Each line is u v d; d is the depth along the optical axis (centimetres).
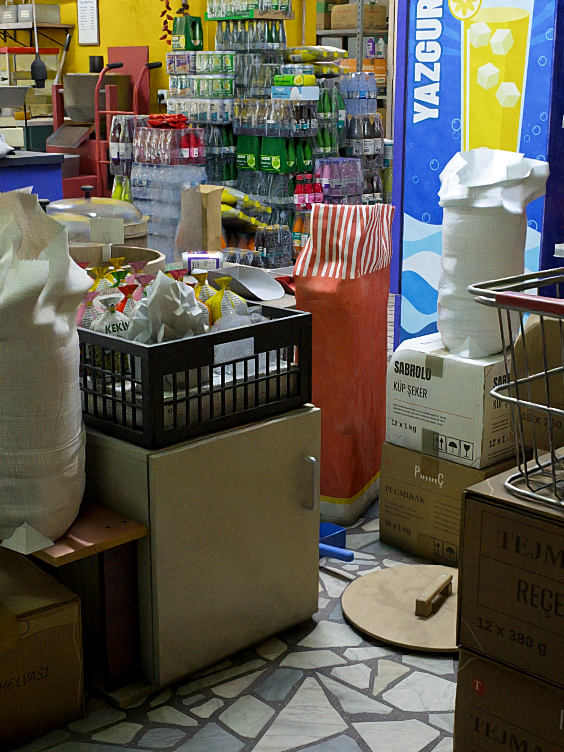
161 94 687.6
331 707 199.4
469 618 97.3
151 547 196.4
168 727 193.4
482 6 385.8
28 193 187.3
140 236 344.8
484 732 98.9
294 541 221.1
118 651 200.3
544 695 93.7
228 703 200.8
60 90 695.4
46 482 184.3
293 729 192.7
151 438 192.5
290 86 541.3
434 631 222.3
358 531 276.6
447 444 250.4
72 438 188.2
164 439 194.6
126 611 200.0
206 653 209.2
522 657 94.1
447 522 253.7
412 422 256.6
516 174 259.9
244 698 202.2
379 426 290.7
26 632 185.1
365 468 283.0
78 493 191.9
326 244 267.2
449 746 187.9
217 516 204.7
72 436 188.1
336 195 551.9
